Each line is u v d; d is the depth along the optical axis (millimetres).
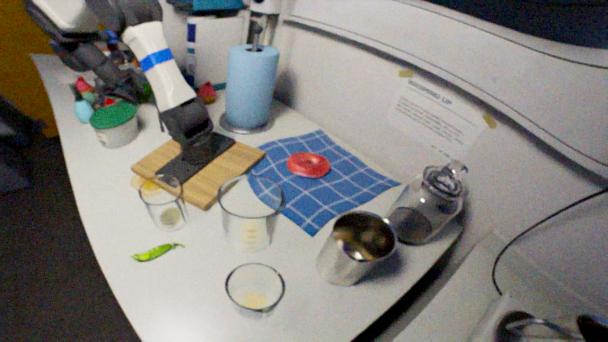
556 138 348
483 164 518
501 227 542
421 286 770
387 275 477
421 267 501
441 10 372
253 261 453
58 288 992
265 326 373
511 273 516
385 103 626
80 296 991
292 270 455
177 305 365
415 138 613
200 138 523
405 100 582
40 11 417
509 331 322
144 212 475
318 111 798
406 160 663
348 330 389
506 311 382
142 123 670
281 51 775
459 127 520
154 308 350
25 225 1172
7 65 1282
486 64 375
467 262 525
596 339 297
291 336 367
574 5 287
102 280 1077
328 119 786
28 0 410
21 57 1287
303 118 809
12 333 867
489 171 514
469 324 414
